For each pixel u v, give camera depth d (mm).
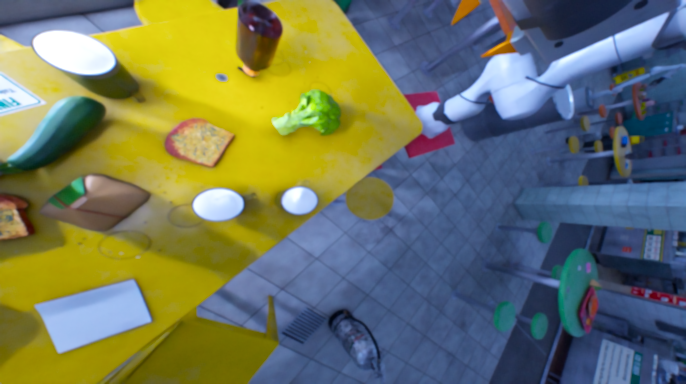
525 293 2758
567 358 3042
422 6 1959
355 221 1504
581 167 4146
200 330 686
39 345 336
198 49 457
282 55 547
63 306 347
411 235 1773
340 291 1423
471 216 2219
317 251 1353
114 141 387
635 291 3117
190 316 706
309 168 572
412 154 857
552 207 2378
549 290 3145
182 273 428
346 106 638
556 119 1685
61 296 349
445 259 1981
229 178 476
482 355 2219
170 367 645
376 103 697
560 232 3457
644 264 3632
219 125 471
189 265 434
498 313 1589
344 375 1413
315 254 1345
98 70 316
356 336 1145
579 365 2926
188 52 448
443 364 1909
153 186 411
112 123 387
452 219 2057
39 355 335
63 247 352
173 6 679
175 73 435
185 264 431
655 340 3515
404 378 1673
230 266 471
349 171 635
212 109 465
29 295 333
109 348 373
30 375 330
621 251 3834
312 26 593
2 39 509
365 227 1545
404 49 1819
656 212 1800
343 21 645
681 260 3504
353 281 1476
